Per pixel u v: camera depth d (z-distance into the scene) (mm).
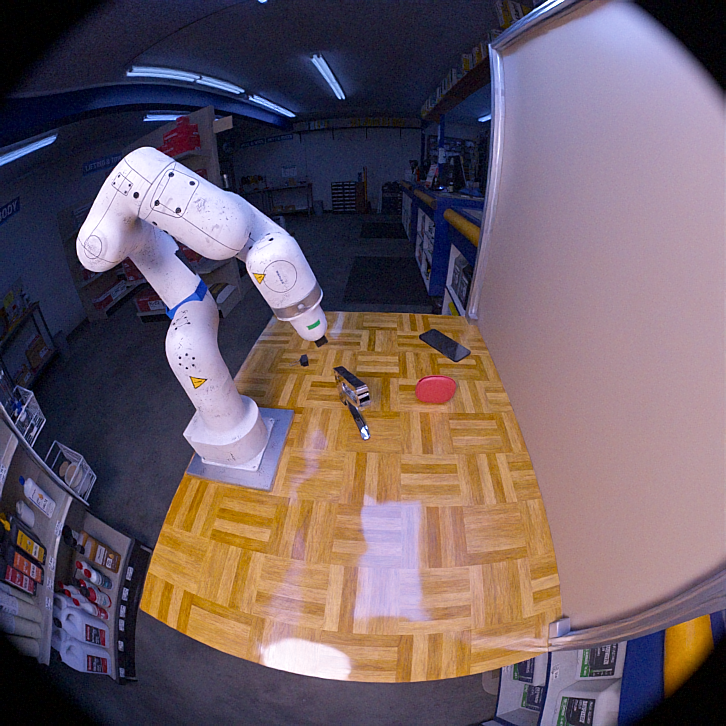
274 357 745
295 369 705
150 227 294
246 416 465
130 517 952
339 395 611
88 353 2102
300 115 4743
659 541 123
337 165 6090
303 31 1065
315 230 5201
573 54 110
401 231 4964
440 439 531
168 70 926
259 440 479
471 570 332
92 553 483
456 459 494
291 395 632
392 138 5553
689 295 130
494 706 309
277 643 244
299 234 4988
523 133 409
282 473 476
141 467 1197
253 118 3427
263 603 293
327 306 2550
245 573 328
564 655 260
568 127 257
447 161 5831
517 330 574
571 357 372
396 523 404
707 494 74
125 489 1069
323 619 282
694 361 130
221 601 284
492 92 432
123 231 214
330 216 6512
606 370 286
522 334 549
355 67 2161
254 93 2654
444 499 432
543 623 231
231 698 349
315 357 742
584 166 262
